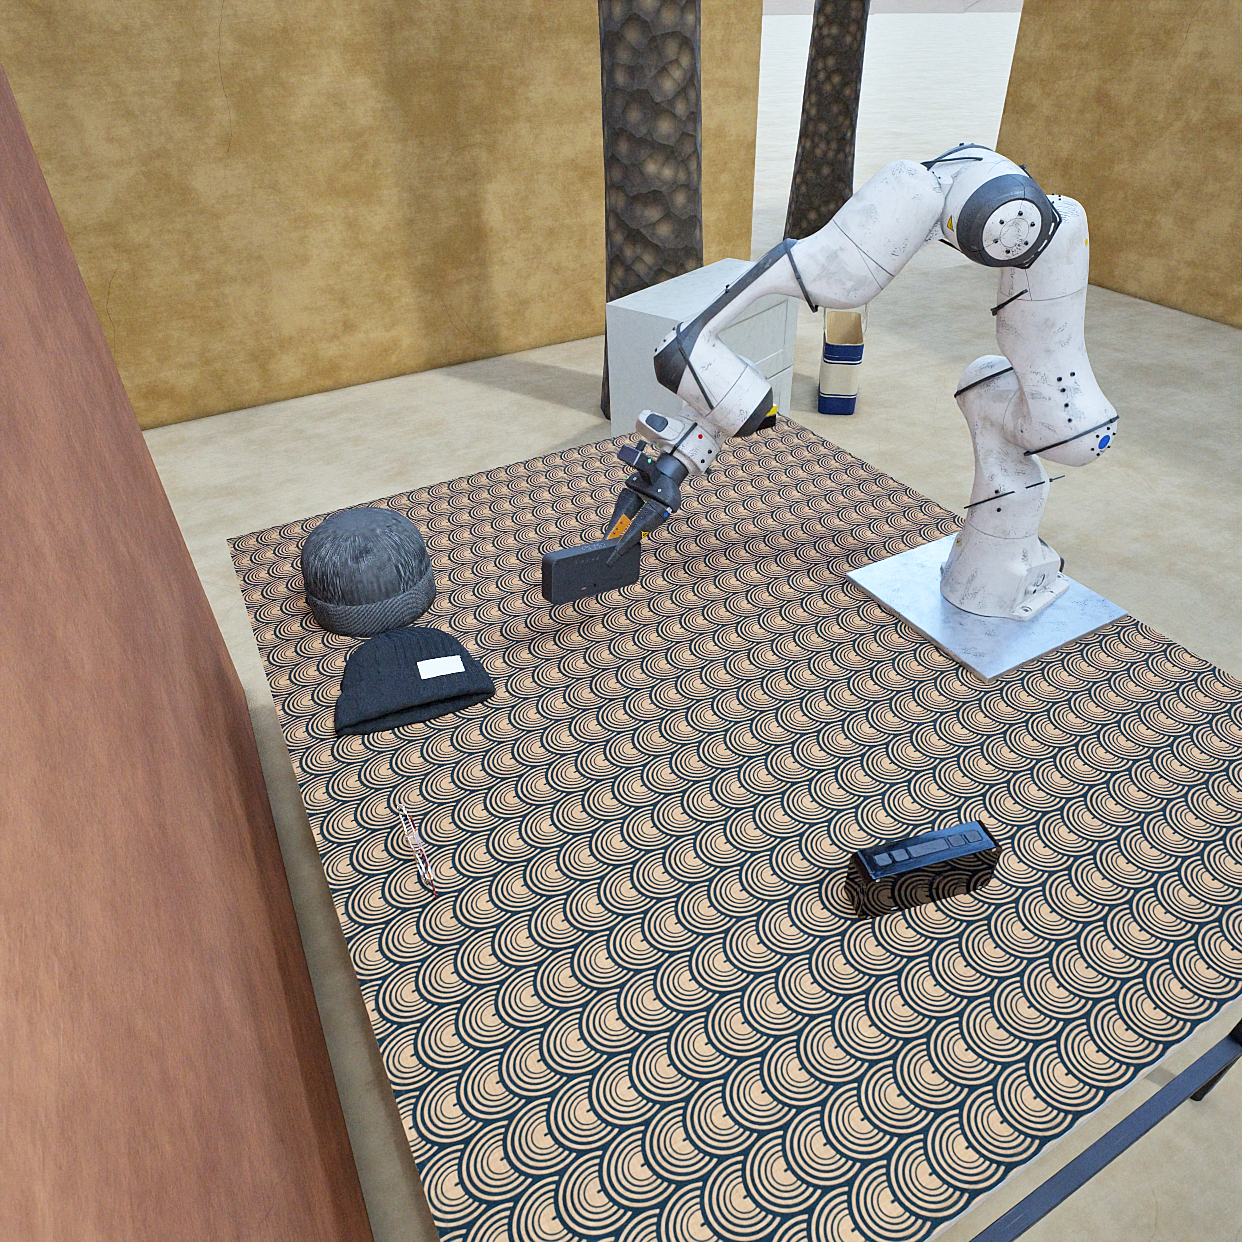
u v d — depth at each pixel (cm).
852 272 104.8
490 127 414.6
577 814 110.2
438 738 122.3
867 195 102.0
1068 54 522.4
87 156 348.2
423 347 457.8
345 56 371.5
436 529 169.5
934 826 106.7
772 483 180.2
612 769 116.4
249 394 429.3
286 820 214.6
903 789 111.7
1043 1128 77.9
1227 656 252.7
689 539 163.3
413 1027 88.0
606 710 125.8
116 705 90.9
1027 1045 84.2
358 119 387.0
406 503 178.5
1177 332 480.0
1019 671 129.6
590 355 475.7
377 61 378.1
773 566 154.9
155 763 100.6
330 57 369.2
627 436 201.1
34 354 106.7
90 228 361.9
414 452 383.3
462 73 396.3
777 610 144.2
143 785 91.1
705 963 92.8
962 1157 76.3
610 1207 74.2
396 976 92.7
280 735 239.4
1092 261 551.9
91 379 149.2
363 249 417.8
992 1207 141.1
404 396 437.0
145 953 71.7
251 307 408.4
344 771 117.6
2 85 150.0
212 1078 78.7
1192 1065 137.9
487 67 399.8
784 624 141.0
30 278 120.2
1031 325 110.5
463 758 118.9
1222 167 464.8
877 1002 88.5
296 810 217.1
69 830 63.3
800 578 151.5
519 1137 79.1
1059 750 116.2
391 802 112.9
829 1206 73.6
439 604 148.8
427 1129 79.9
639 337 298.4
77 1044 51.5
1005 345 115.3
